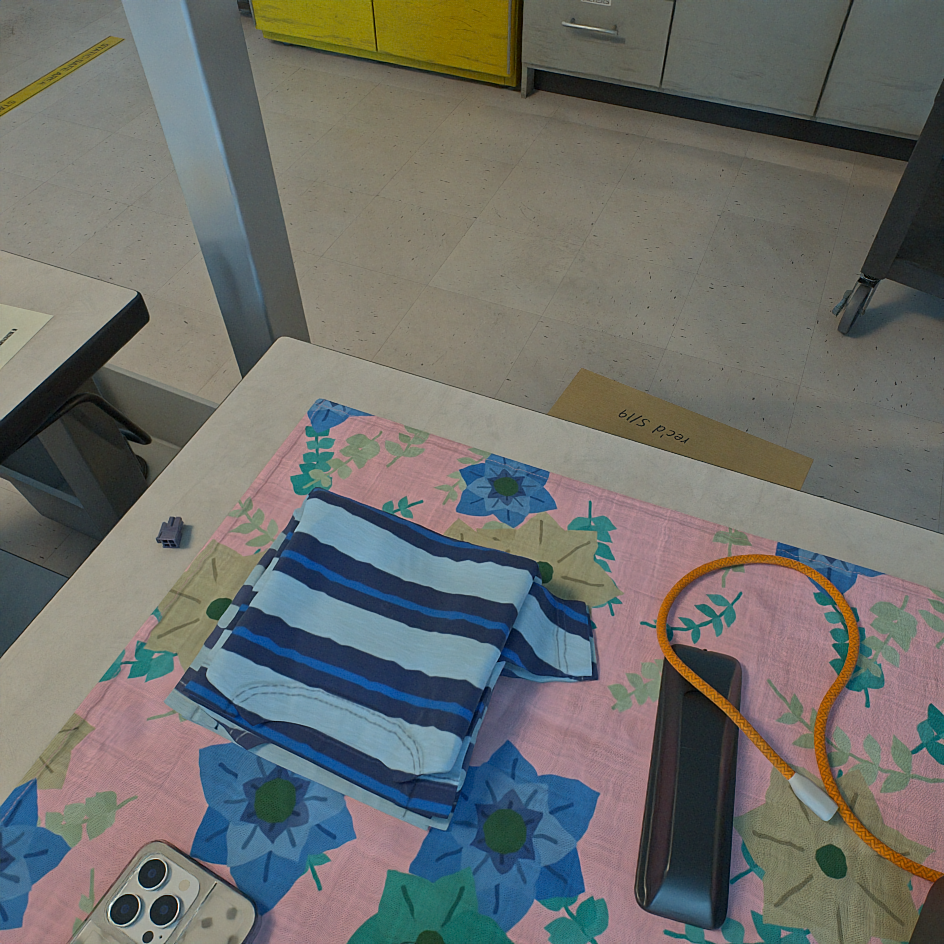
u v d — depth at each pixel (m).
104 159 2.393
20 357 0.657
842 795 0.433
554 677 0.475
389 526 0.518
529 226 2.168
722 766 0.426
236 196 0.635
